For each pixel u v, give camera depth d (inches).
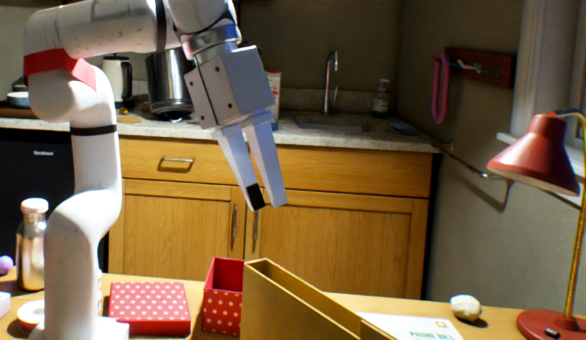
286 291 28.62
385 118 95.99
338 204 79.58
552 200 51.12
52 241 31.52
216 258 44.91
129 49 30.71
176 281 47.41
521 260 55.86
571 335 39.57
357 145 77.73
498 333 41.10
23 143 85.14
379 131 86.38
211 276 43.50
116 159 36.38
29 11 105.92
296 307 27.96
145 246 83.64
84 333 32.33
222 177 81.03
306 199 80.01
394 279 80.03
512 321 42.87
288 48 101.32
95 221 32.59
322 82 101.25
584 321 41.85
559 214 49.97
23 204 44.64
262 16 101.26
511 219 58.15
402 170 78.13
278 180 27.40
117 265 84.13
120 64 95.87
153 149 81.75
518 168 34.81
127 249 84.00
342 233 80.20
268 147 27.37
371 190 78.87
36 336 33.43
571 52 53.93
